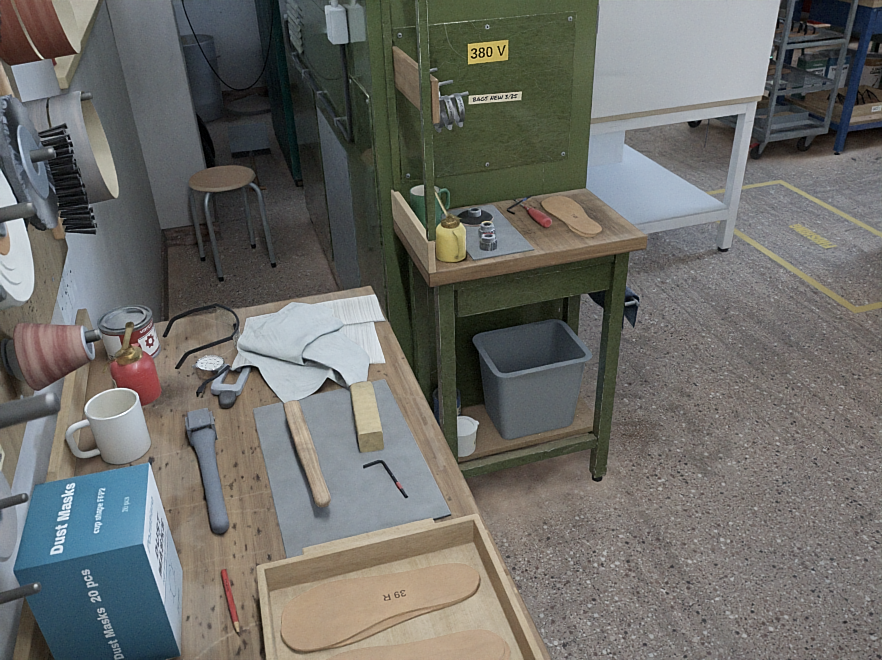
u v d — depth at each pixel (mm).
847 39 4459
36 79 1686
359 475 1201
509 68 2043
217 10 5889
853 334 3090
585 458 2523
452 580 1012
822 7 4732
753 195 4304
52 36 1141
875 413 2669
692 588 2075
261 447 1266
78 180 1154
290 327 1532
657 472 2457
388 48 1866
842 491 2360
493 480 2451
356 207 2559
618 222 2041
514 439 2309
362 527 1109
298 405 1301
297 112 3728
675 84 3176
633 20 2981
